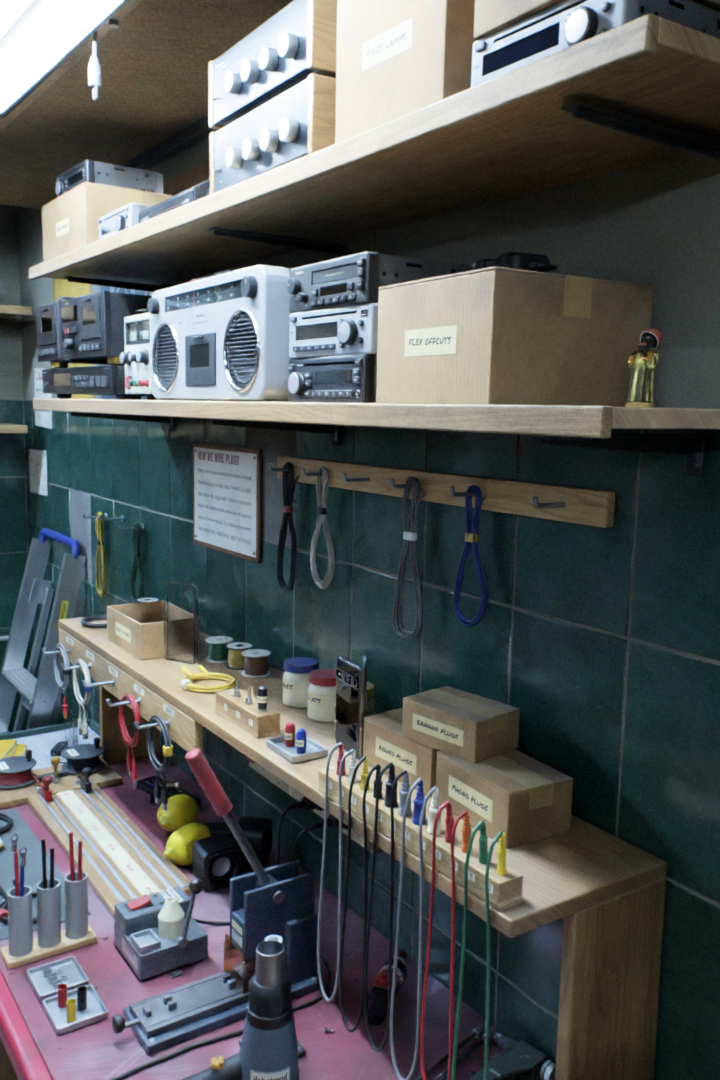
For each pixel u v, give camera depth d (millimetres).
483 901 999
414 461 1459
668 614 1079
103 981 1469
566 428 803
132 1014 1365
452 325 951
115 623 2016
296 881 1435
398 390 1038
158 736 2411
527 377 931
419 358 1002
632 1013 1096
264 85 1241
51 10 1453
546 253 1202
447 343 959
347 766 1364
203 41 1538
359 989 1460
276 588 1858
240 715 1514
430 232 1393
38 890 1525
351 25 1070
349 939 1595
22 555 3382
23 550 3382
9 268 3234
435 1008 1419
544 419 824
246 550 1939
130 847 1874
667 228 1050
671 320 1052
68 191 1934
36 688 2809
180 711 1657
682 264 1036
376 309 1093
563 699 1225
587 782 1200
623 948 1072
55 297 2922
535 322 927
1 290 3229
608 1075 1086
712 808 1047
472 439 1342
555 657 1232
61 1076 1265
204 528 2104
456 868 1032
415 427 978
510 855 1103
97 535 2670
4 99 1774
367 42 1047
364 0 1047
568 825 1164
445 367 965
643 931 1089
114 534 2622
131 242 1605
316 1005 1420
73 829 1948
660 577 1085
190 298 1486
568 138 971
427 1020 1391
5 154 2273
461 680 1396
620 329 990
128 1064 1289
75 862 1819
